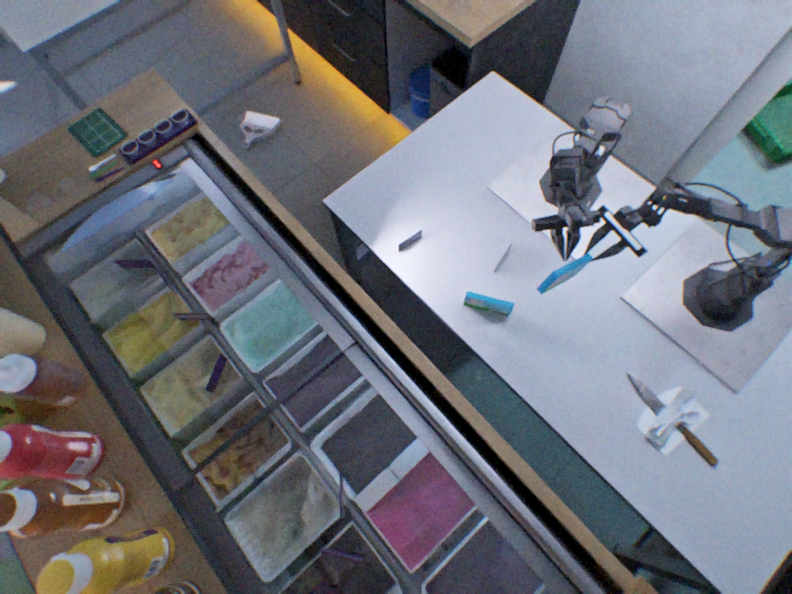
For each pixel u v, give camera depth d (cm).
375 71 235.7
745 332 141.1
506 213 161.1
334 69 284.3
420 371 122.9
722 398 135.2
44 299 100.1
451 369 211.9
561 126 173.0
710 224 234.8
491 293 150.1
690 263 150.3
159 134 154.2
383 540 128.7
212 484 131.0
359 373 141.6
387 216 162.5
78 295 152.2
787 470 127.5
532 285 150.7
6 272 102.8
